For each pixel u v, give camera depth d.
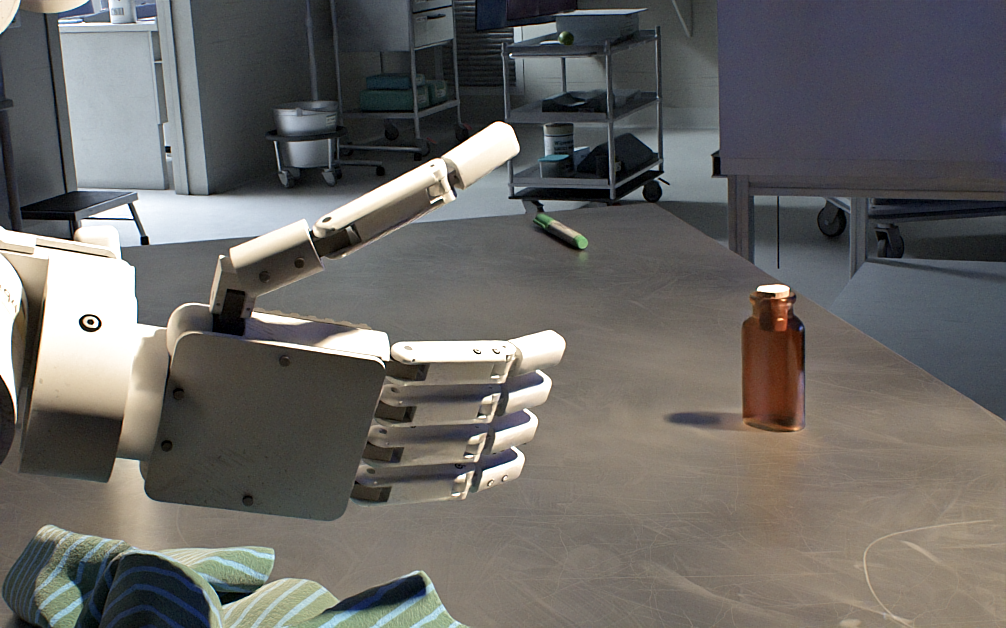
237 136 7.264
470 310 1.298
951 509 0.838
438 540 0.832
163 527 0.869
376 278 1.427
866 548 0.794
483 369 0.649
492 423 0.682
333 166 7.257
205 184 7.043
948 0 2.703
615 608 0.742
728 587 0.758
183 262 1.534
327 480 0.639
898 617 0.718
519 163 7.473
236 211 6.635
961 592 0.740
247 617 0.733
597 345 1.177
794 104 2.846
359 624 0.684
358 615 0.686
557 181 5.894
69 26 7.210
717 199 6.356
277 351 0.604
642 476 0.908
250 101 7.350
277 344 0.603
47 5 1.186
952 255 5.209
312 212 6.526
